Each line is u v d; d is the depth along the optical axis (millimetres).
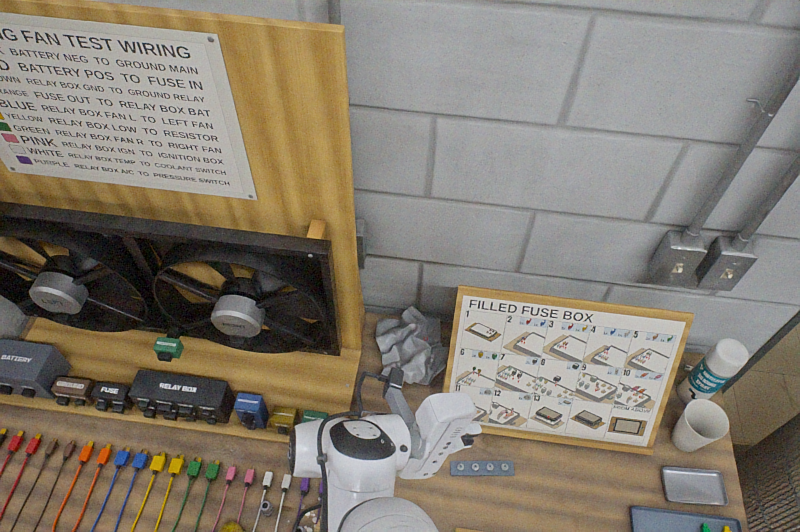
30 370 1259
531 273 1312
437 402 955
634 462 1277
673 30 834
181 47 798
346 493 823
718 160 1001
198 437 1291
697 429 1307
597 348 1202
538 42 875
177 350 1252
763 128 901
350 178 956
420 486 1239
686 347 1463
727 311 1327
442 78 945
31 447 1260
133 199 1071
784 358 2424
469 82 945
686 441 1253
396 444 939
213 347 1406
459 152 1064
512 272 1322
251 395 1233
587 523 1203
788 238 1128
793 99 893
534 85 933
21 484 1227
